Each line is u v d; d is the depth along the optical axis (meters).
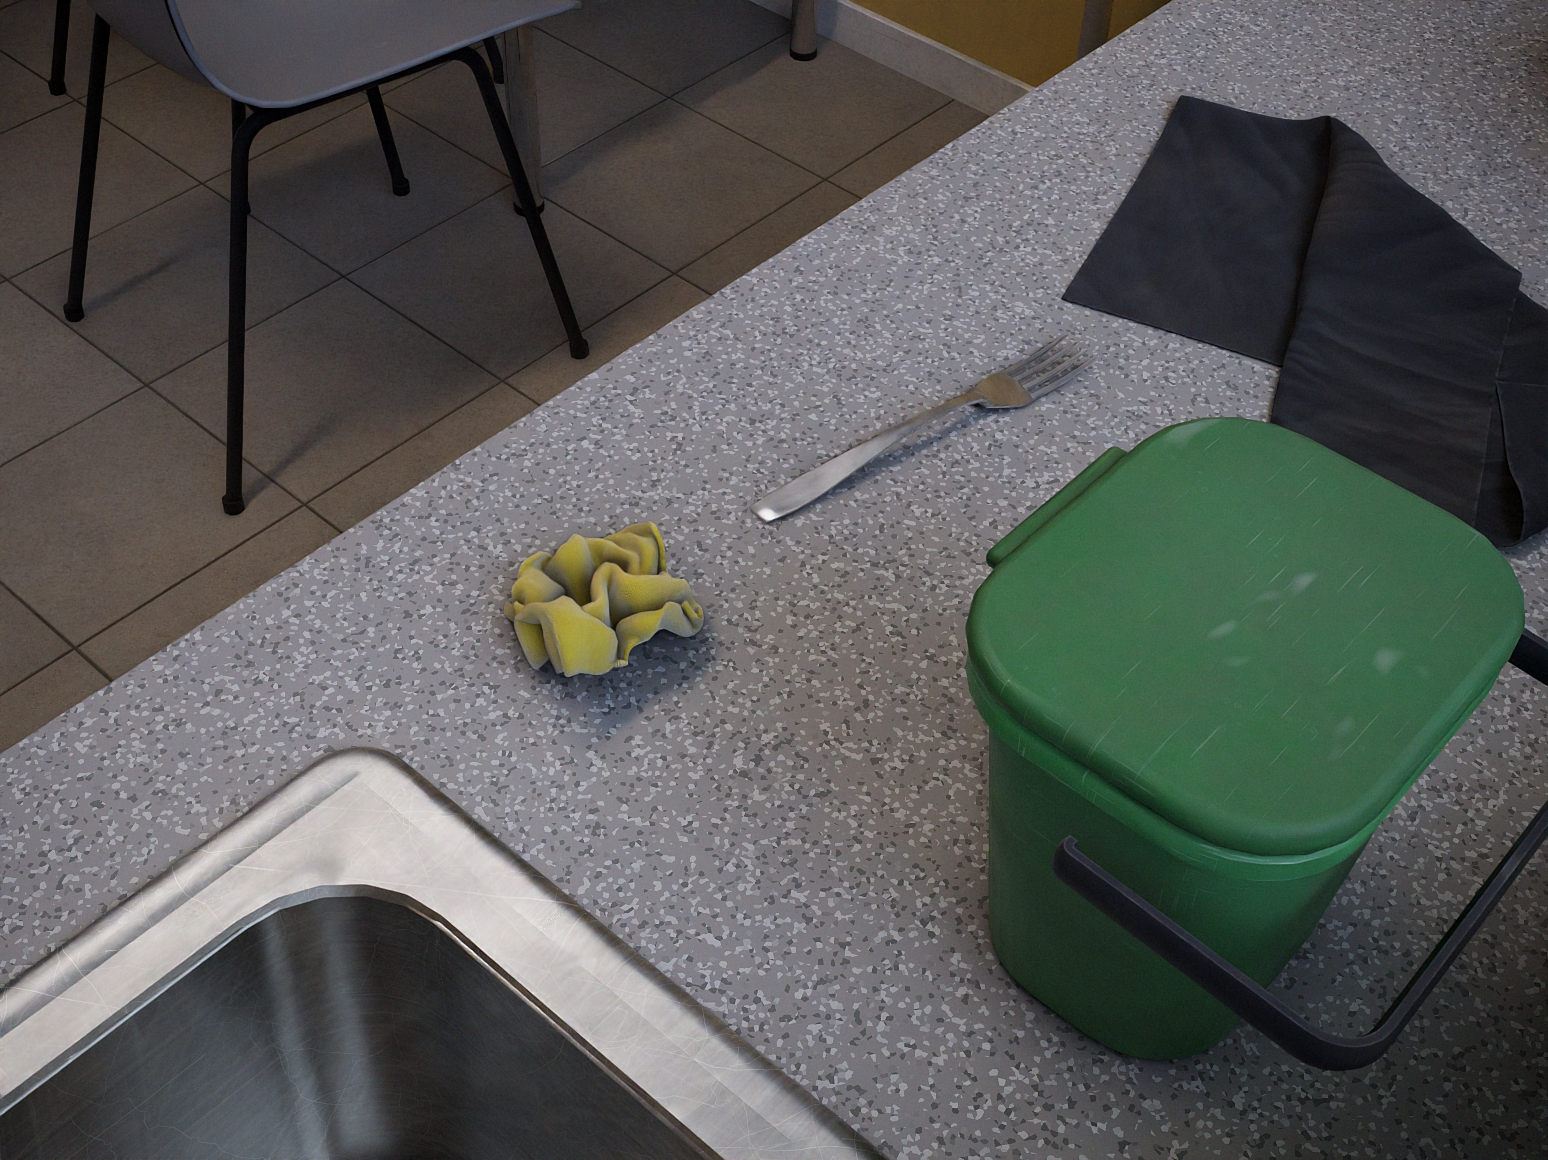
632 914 0.661
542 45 2.809
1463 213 0.980
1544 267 0.949
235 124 2.418
